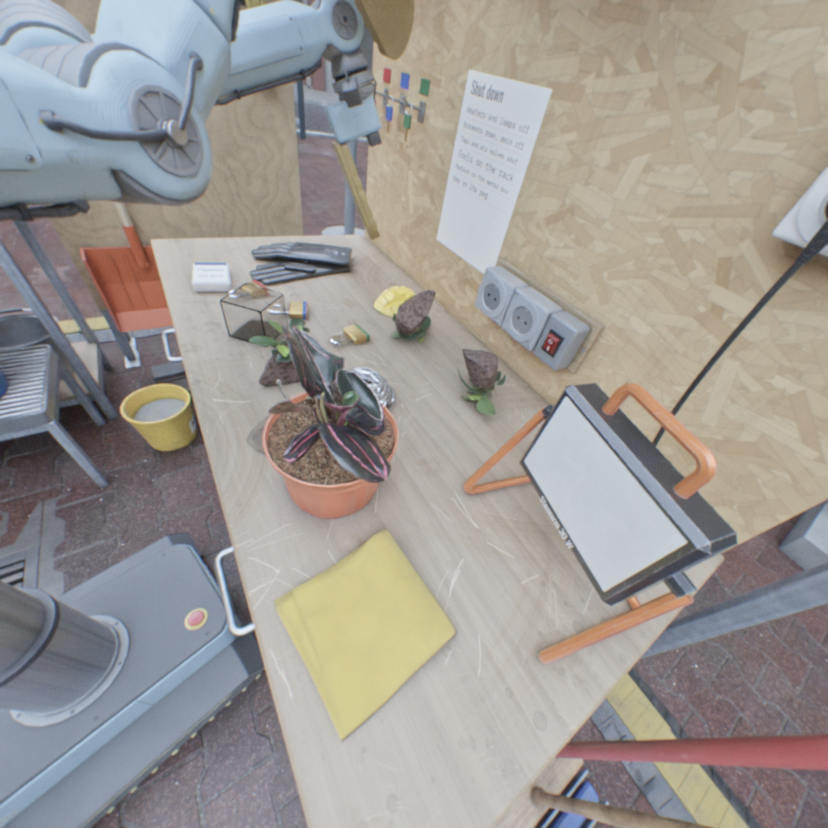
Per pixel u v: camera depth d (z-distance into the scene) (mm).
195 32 284
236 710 927
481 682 350
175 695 830
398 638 347
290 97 1363
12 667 555
